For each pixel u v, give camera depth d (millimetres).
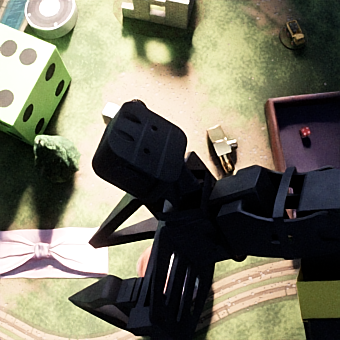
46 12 954
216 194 323
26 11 956
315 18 995
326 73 971
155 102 961
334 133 937
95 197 925
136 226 428
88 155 941
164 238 333
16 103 805
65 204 923
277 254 305
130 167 287
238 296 888
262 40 985
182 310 326
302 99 918
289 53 980
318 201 293
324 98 920
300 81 968
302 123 941
